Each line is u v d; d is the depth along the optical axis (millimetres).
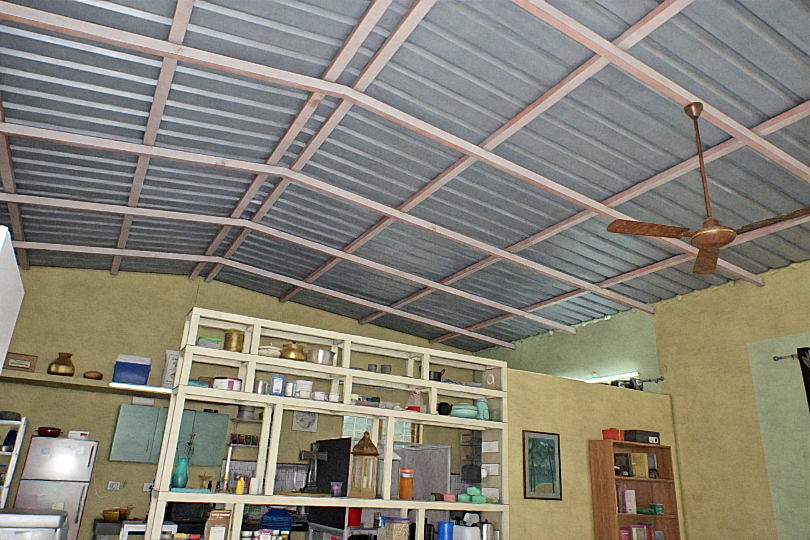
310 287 7165
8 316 1638
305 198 5284
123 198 5150
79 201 4990
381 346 4537
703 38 3101
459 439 8810
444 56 3427
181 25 3058
